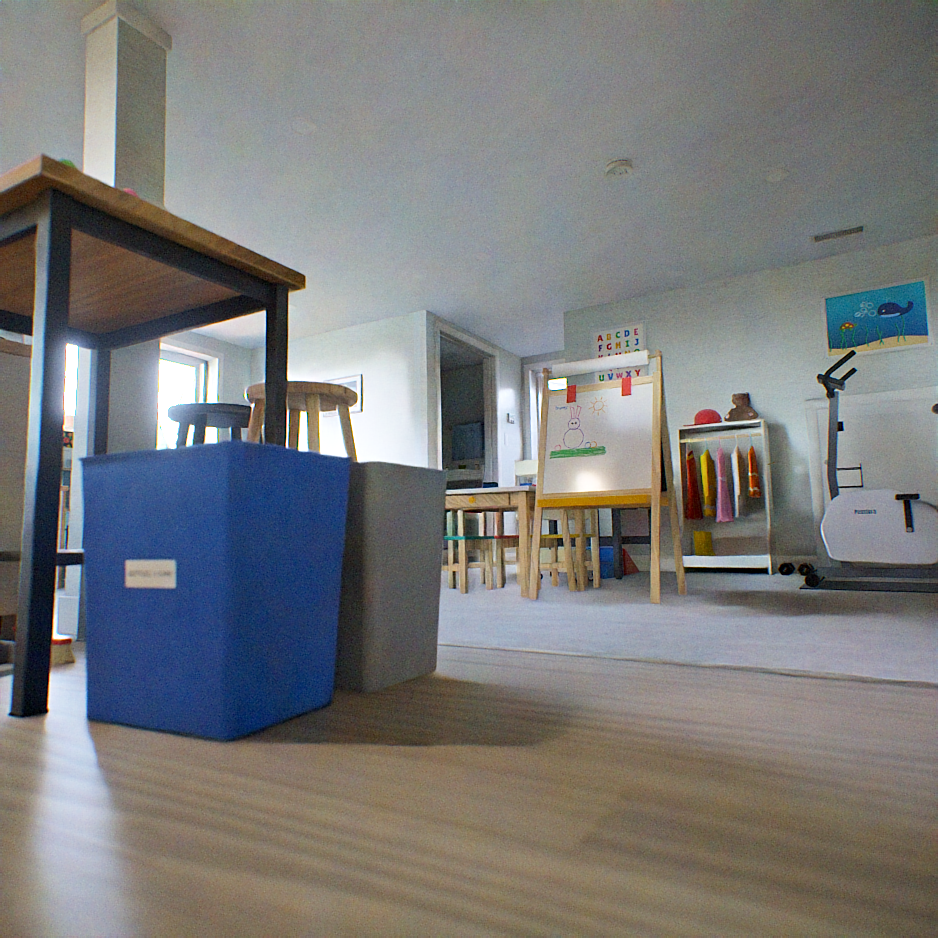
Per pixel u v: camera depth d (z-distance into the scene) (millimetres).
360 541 1208
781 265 4593
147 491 1019
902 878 543
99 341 2017
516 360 6690
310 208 3670
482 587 3590
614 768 791
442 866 566
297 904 514
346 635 1216
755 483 4338
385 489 1239
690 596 2890
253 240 4049
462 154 3181
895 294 4255
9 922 507
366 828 642
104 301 1756
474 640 1769
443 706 1089
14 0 2286
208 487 959
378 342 5531
